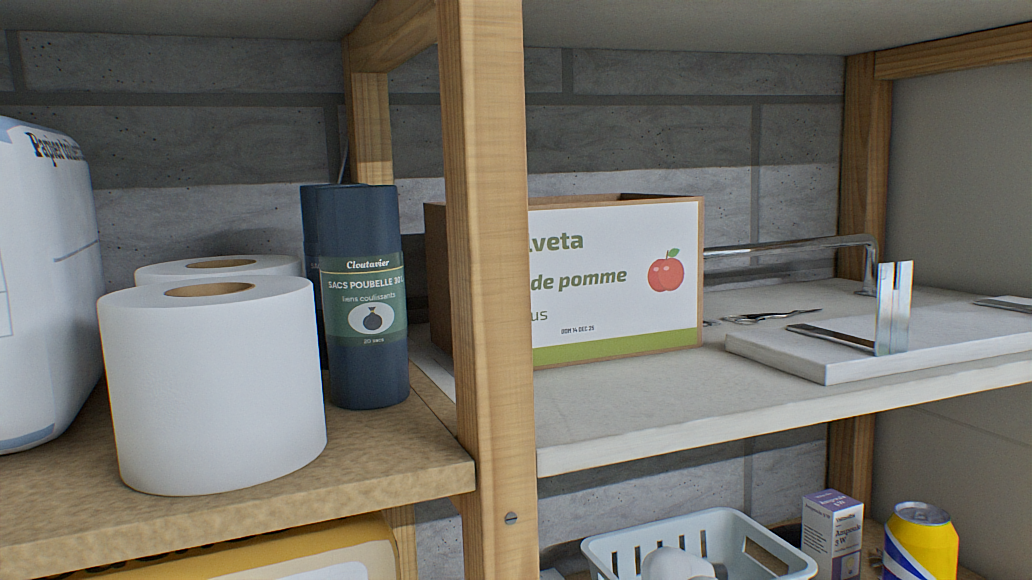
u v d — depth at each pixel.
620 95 0.835
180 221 0.686
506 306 0.397
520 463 0.414
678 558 0.812
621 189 0.852
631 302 0.605
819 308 0.785
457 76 0.376
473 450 0.413
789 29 0.722
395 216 0.496
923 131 0.891
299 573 0.456
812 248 0.803
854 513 0.833
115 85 0.650
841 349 0.555
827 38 0.786
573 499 0.891
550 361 0.585
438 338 0.663
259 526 0.369
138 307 0.361
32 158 0.418
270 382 0.382
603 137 0.834
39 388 0.424
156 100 0.665
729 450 0.969
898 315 0.533
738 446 0.974
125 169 0.663
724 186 0.904
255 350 0.374
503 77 0.377
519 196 0.390
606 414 0.476
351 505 0.385
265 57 0.692
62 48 0.632
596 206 0.580
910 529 0.739
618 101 0.835
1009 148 0.796
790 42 0.804
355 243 0.478
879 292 0.523
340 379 0.499
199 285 0.427
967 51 0.784
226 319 0.364
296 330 0.396
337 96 0.722
